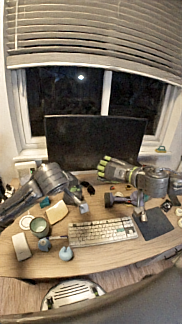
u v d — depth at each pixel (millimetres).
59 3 395
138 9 430
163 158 1085
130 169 365
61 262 474
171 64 655
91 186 869
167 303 64
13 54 549
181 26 490
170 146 1032
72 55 572
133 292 80
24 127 841
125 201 786
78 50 578
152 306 65
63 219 668
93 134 618
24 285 797
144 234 594
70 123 567
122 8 421
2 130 721
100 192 859
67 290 664
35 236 567
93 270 451
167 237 569
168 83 760
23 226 595
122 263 475
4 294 688
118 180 402
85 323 58
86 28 493
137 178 338
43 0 358
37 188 272
